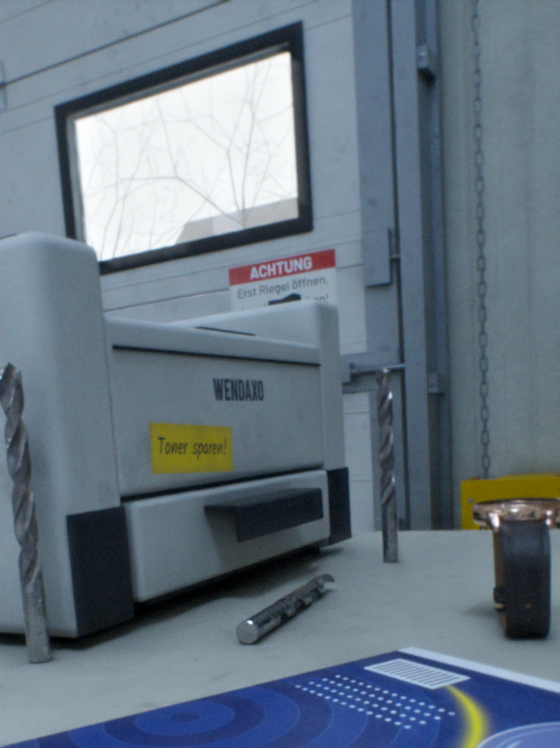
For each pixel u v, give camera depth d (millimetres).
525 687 285
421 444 1738
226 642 410
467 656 353
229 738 258
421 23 1648
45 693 346
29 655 398
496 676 300
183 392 484
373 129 1715
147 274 2037
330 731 258
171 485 476
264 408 569
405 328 1714
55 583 408
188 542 483
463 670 310
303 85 1767
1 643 446
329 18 1722
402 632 402
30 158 2151
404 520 1821
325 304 654
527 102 1642
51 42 2061
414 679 304
